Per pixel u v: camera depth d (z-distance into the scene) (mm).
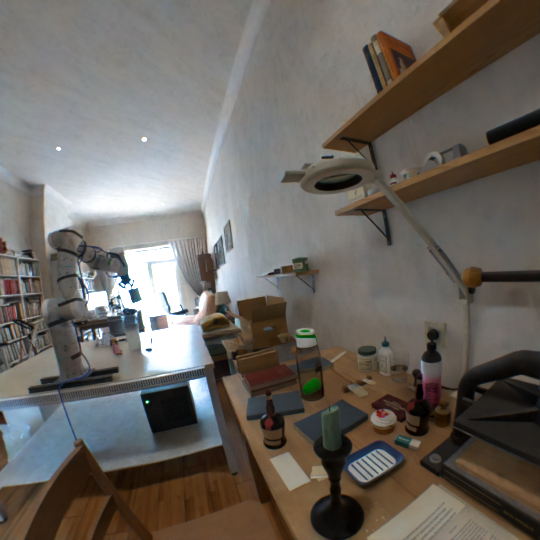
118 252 1426
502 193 440
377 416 524
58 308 921
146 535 469
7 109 1580
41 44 1145
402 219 759
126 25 1274
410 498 310
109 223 6231
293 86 1233
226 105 2632
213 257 6015
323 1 796
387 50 486
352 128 707
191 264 7031
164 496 1033
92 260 1281
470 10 279
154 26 1359
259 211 2161
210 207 5409
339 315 1216
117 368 1114
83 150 2796
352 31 717
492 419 286
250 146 2141
